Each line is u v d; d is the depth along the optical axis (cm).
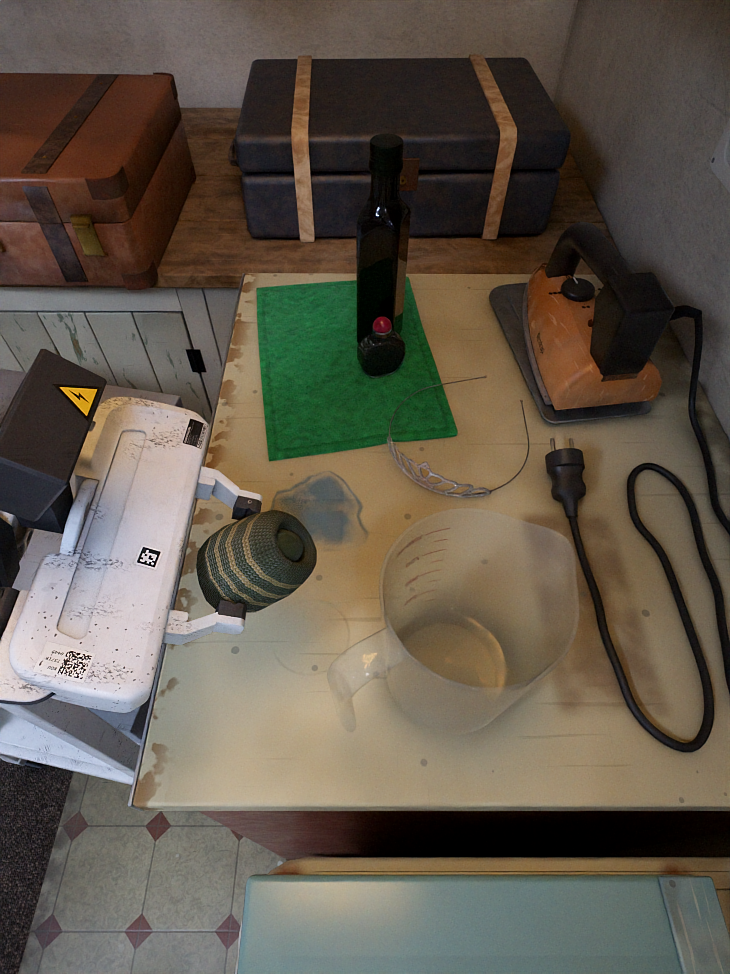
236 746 42.1
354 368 66.2
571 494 53.7
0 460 23.4
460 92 83.5
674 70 71.5
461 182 80.1
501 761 41.6
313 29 106.7
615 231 87.9
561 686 44.8
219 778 40.8
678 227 70.5
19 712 55.7
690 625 47.2
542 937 34.1
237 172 99.9
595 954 33.6
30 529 35.6
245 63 111.0
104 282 78.5
